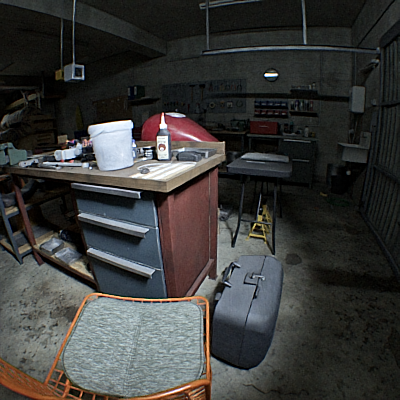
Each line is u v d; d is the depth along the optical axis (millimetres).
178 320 641
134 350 552
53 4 1804
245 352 795
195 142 1319
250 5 2573
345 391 678
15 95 5904
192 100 4320
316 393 703
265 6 2563
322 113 3480
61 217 2254
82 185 910
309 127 3651
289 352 934
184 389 208
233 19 3090
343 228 2159
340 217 2423
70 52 3947
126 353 537
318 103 3451
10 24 2113
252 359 803
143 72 4528
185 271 1132
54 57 4023
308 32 3078
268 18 2957
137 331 616
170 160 1086
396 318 989
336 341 947
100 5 2316
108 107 5185
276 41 3348
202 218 1269
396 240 1483
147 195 820
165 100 4543
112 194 895
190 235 1139
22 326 993
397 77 1498
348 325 1030
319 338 986
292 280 1469
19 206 1414
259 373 843
